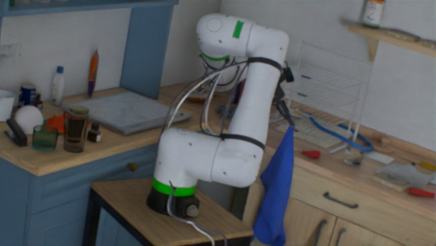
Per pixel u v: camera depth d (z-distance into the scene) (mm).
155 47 3216
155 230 2280
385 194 2805
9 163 2484
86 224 2573
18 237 2521
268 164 3098
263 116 2358
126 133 2775
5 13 2403
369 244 2921
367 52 3377
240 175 2307
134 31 3268
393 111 3350
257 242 3233
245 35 2417
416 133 3302
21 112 2621
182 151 2330
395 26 3276
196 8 3647
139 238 2294
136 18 3249
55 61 2997
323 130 3202
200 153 2319
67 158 2497
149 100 3171
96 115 2880
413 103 3287
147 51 3245
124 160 2796
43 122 2771
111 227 2860
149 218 2350
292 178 3080
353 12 3383
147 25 3221
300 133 3292
